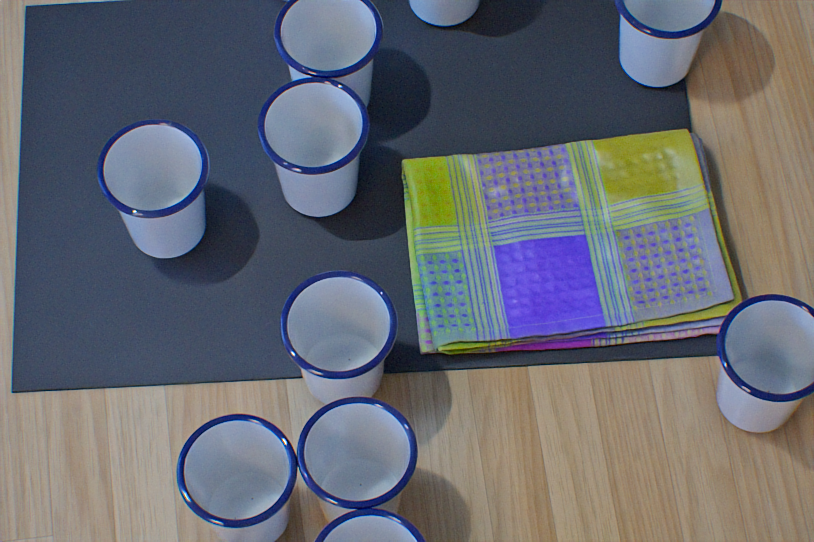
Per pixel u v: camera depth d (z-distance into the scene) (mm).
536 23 1612
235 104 1581
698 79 1591
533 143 1563
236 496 1439
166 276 1515
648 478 1443
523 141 1564
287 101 1483
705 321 1479
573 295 1492
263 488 1442
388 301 1394
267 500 1437
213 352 1487
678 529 1426
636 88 1584
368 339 1478
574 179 1532
